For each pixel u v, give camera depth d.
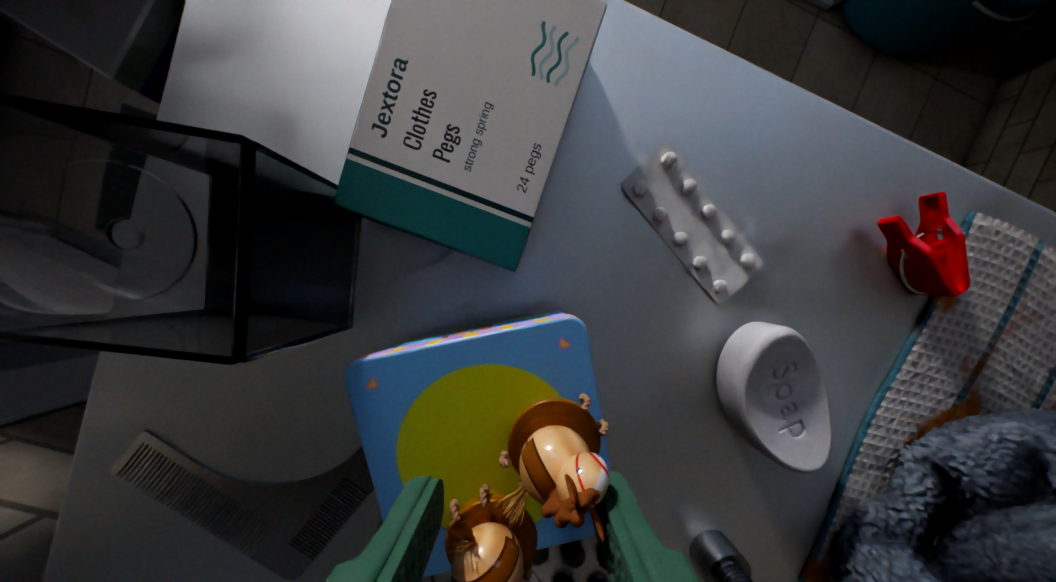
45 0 0.166
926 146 1.101
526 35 0.140
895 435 0.216
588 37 0.142
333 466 0.190
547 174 0.148
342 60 0.166
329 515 0.192
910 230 0.185
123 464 0.179
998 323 0.213
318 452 0.188
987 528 0.175
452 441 0.127
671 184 0.186
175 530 0.187
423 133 0.141
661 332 0.197
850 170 0.195
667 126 0.183
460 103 0.140
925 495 0.197
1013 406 0.222
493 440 0.128
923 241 0.201
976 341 0.213
